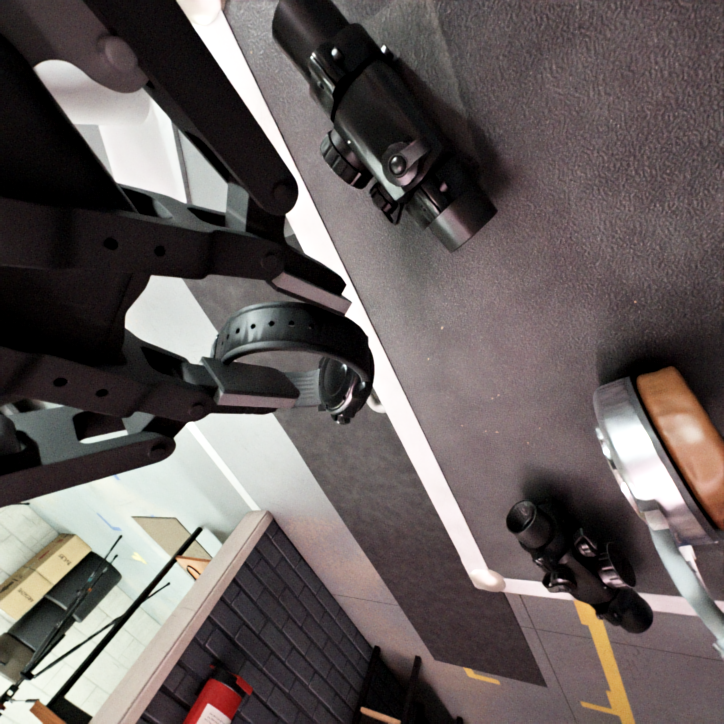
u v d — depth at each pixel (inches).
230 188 3.99
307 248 10.05
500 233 8.10
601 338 8.48
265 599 62.64
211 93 2.88
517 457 11.26
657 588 12.00
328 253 9.89
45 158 2.52
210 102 2.91
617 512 10.96
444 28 6.64
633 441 6.47
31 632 117.52
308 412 47.30
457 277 8.98
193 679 50.34
